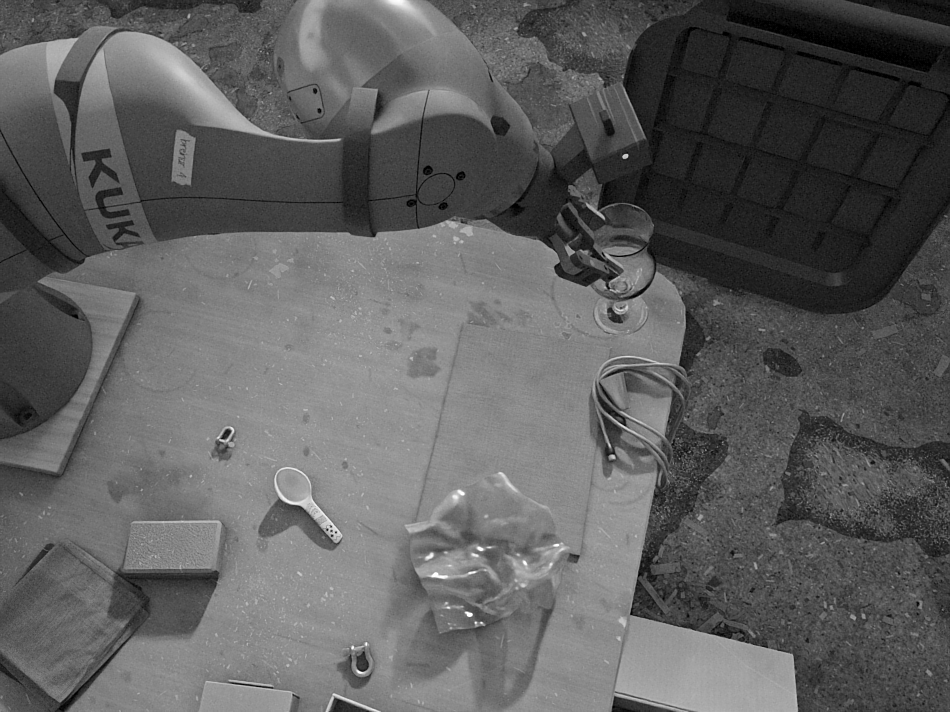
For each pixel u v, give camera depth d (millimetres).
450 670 1030
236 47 2550
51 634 1047
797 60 1531
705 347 2076
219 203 553
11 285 559
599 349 1216
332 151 537
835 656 1753
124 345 1236
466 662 1033
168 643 1049
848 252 1835
